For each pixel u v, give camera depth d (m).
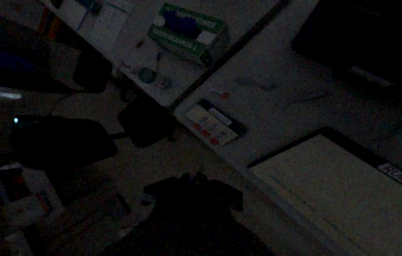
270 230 1.010
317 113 0.278
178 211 0.054
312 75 0.277
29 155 0.489
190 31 0.301
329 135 0.257
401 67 0.181
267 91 0.314
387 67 0.192
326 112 0.272
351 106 0.256
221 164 1.133
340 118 0.264
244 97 0.336
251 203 1.054
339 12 0.169
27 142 0.510
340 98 0.262
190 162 1.262
